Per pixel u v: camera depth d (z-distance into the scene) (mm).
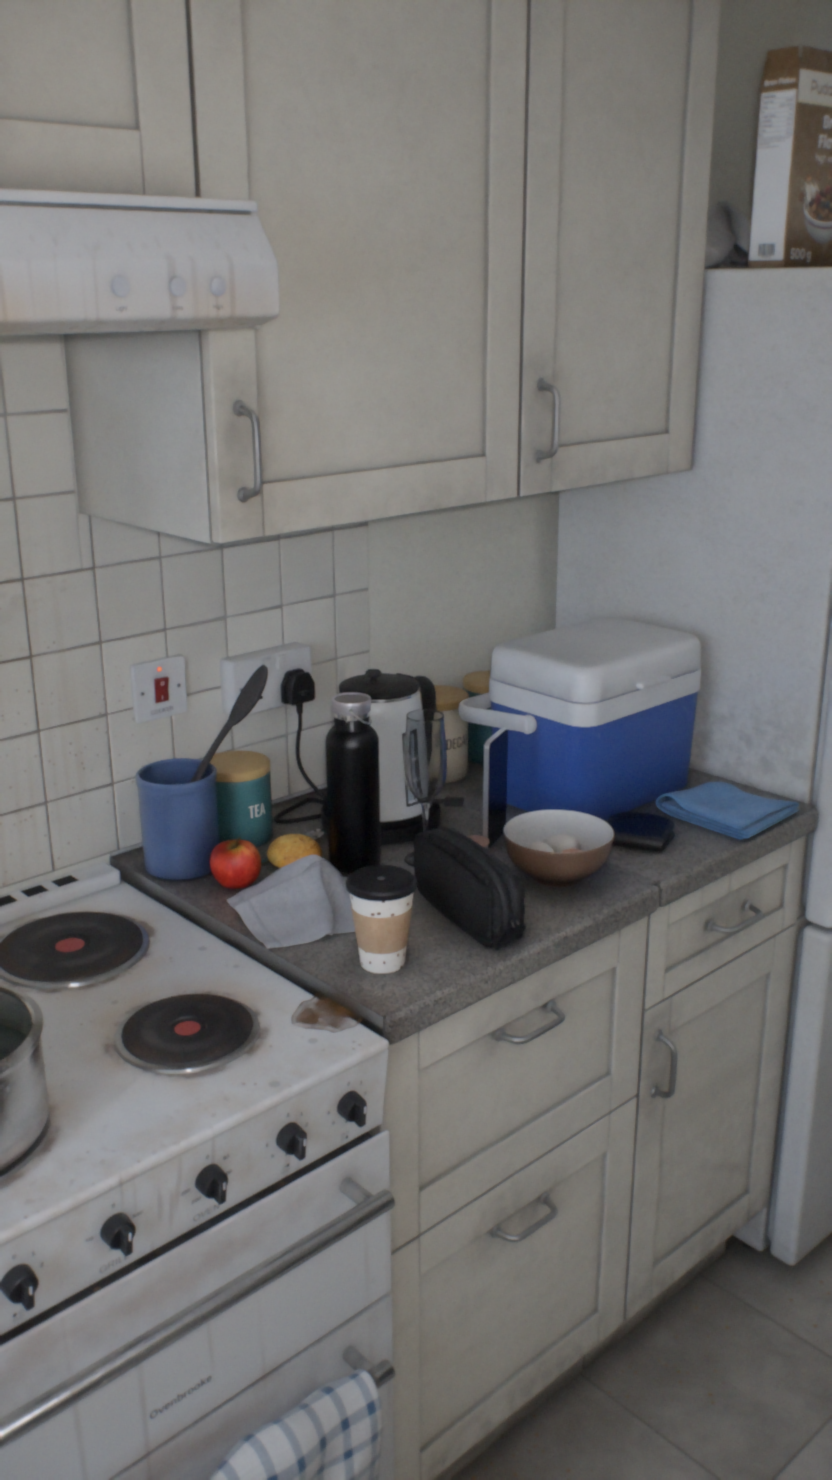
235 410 1436
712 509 2041
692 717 2046
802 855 2043
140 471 1555
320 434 1536
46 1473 1236
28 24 1195
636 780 1985
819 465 1888
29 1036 1219
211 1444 1385
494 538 2237
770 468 1948
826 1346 2159
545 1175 1759
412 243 1561
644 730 1964
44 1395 1149
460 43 1539
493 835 1875
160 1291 1281
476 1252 1703
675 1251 2073
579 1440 1986
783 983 2103
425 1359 1682
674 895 1778
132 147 1284
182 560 1817
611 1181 1882
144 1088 1342
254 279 1253
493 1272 1742
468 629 2247
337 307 1508
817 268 1824
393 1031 1444
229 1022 1447
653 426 1958
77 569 1712
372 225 1515
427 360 1622
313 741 2065
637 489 2139
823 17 2426
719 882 1888
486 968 1541
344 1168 1426
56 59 1220
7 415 1597
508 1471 1935
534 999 1644
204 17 1303
